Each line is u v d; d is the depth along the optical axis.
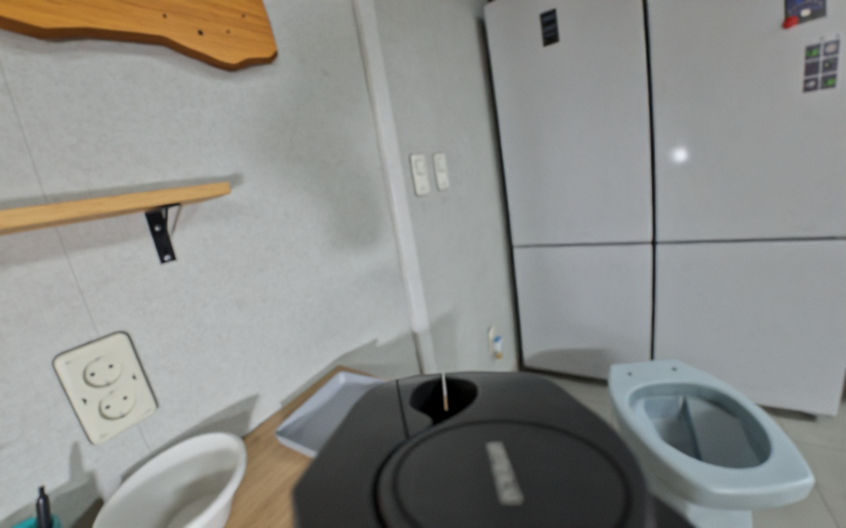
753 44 0.908
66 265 0.329
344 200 0.700
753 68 0.924
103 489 0.345
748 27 0.904
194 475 0.386
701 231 1.118
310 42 0.624
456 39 1.209
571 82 1.232
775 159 0.951
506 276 1.632
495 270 1.494
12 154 0.294
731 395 0.838
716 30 0.948
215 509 0.297
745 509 0.615
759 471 0.626
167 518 0.350
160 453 0.380
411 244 0.876
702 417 0.885
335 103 0.680
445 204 1.092
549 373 1.677
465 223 1.224
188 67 0.437
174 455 0.385
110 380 0.357
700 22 0.965
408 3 0.930
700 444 0.857
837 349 0.972
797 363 1.044
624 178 1.219
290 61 0.585
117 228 0.370
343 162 0.699
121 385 0.360
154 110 0.403
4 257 0.289
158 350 0.402
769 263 1.026
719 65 0.968
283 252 0.570
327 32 0.662
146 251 0.395
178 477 0.377
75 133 0.336
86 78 0.343
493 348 1.416
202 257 0.454
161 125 0.410
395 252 0.850
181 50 0.405
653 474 0.838
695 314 1.195
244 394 0.499
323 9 0.652
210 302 0.462
